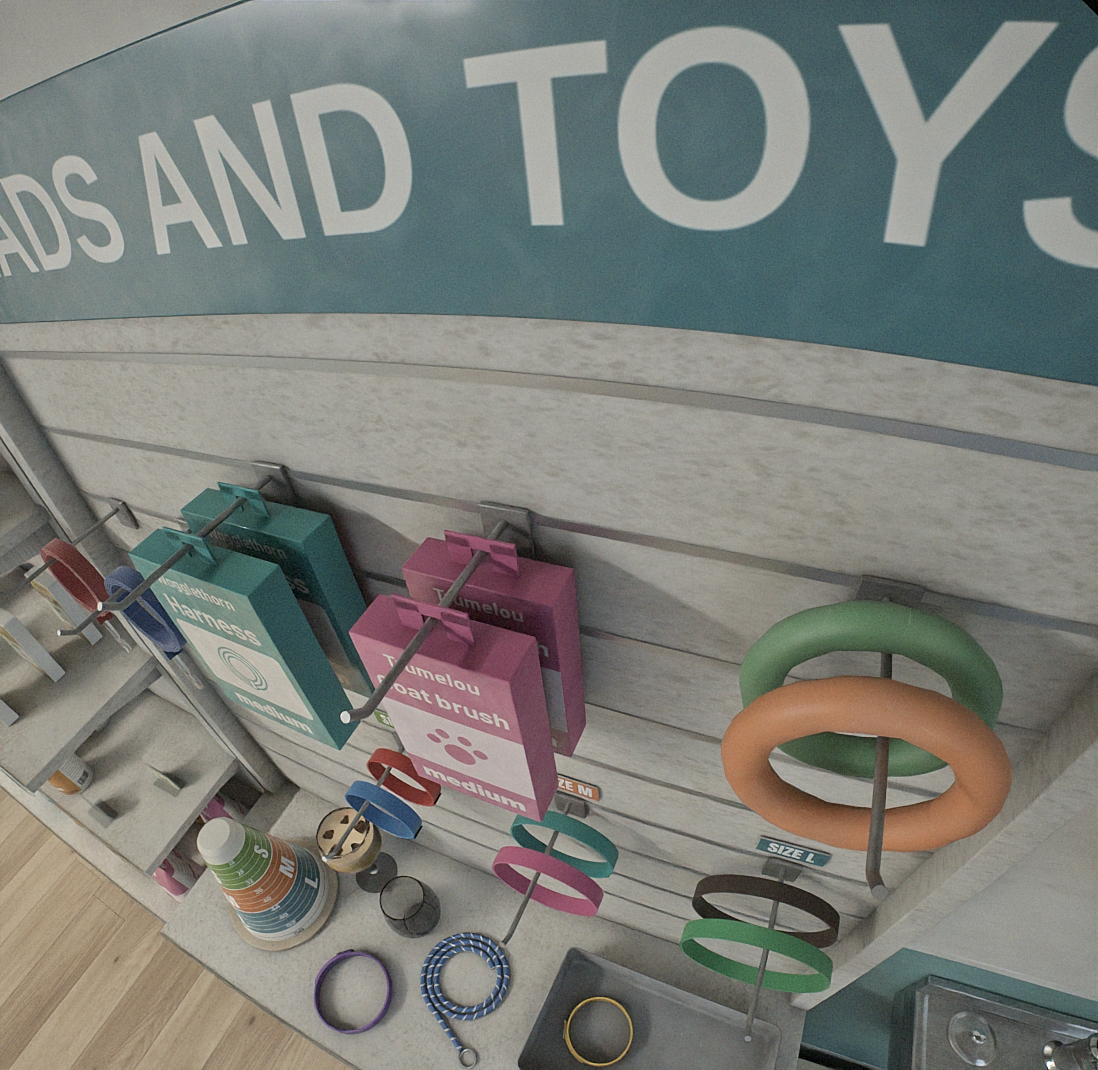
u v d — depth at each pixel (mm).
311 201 247
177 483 572
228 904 994
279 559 463
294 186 245
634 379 305
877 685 243
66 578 656
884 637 271
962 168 151
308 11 192
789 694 265
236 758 1110
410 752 448
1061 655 295
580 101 183
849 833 307
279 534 442
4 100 273
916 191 160
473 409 360
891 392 253
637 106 177
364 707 295
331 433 426
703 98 168
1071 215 145
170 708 1213
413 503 439
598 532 381
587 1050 785
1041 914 519
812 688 259
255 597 399
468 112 198
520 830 712
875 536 303
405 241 244
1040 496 249
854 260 181
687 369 289
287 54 205
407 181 225
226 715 1021
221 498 492
